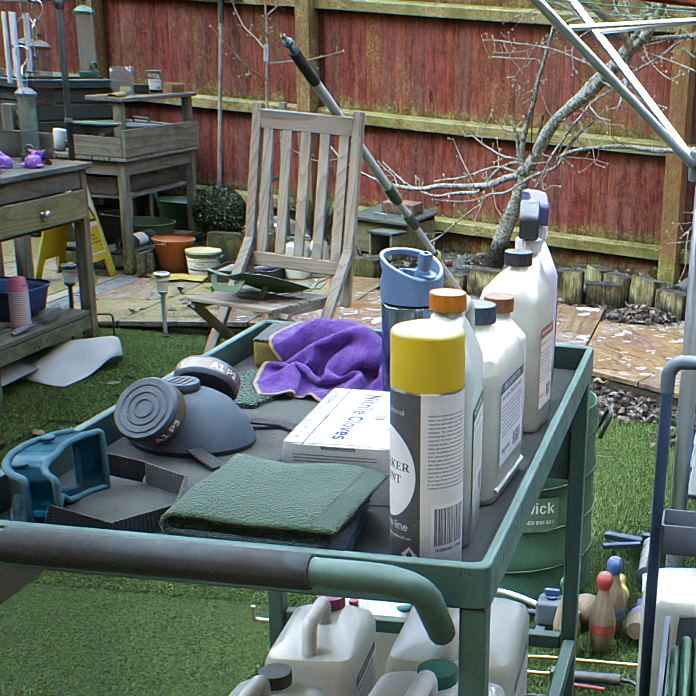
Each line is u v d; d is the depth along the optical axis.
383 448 1.273
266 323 1.886
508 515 1.194
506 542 1.155
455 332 1.062
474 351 1.180
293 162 7.573
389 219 6.893
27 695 2.521
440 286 1.472
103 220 6.570
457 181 7.161
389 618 2.032
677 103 6.413
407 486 1.089
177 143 6.838
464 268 6.756
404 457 1.081
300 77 7.261
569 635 2.005
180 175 7.565
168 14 7.626
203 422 1.396
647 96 3.050
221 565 0.984
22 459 1.180
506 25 6.775
